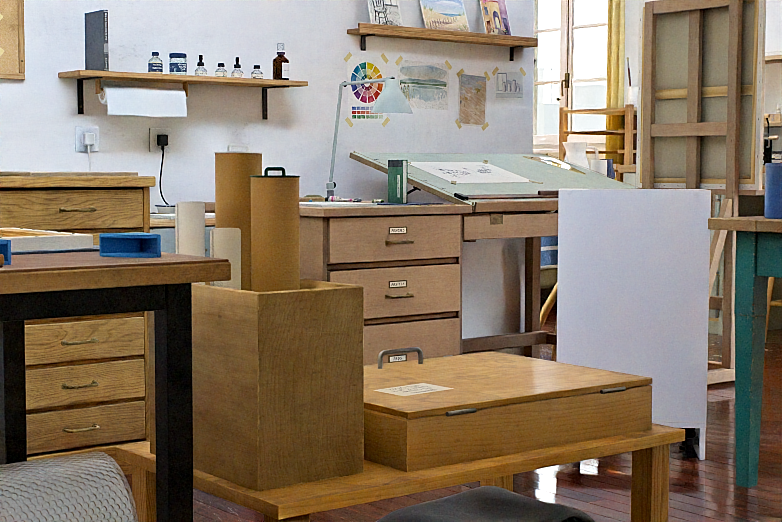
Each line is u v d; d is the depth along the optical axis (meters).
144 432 3.870
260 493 1.985
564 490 3.664
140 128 4.634
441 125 5.487
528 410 2.277
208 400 2.098
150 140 4.651
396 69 5.323
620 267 4.031
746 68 5.425
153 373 2.237
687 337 4.021
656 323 4.029
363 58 5.216
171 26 4.686
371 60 5.241
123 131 4.595
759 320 3.669
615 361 4.053
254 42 4.903
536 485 3.721
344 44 5.157
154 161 4.676
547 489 3.675
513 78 5.721
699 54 5.557
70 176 3.668
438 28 5.383
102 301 1.785
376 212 4.257
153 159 4.673
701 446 4.039
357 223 4.229
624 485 3.724
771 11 7.527
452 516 2.506
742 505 3.506
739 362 3.694
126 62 4.586
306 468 2.048
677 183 5.705
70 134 4.474
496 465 2.182
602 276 4.040
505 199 4.709
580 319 4.058
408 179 4.798
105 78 4.462
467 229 4.531
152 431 2.249
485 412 2.217
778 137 6.803
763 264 3.624
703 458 4.040
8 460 2.321
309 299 2.033
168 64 4.687
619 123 8.308
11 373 2.315
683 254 4.004
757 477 3.721
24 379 2.331
